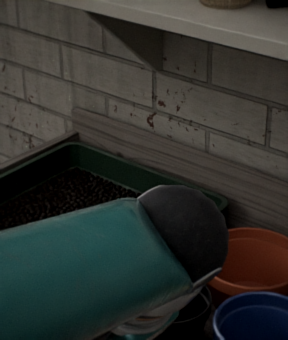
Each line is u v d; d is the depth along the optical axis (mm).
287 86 1086
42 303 351
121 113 1340
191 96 1215
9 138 1600
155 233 446
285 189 1110
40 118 1502
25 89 1499
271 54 842
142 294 415
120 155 1325
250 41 855
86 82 1371
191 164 1218
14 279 344
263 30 866
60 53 1388
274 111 1117
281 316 951
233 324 951
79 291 372
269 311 956
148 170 1254
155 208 472
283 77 1085
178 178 1250
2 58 1511
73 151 1351
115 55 1295
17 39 1457
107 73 1325
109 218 418
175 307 514
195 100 1212
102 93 1353
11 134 1590
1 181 1242
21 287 345
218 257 477
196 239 465
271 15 917
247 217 1181
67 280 367
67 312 365
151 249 423
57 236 383
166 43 1208
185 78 1209
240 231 1111
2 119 1591
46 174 1319
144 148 1278
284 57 833
